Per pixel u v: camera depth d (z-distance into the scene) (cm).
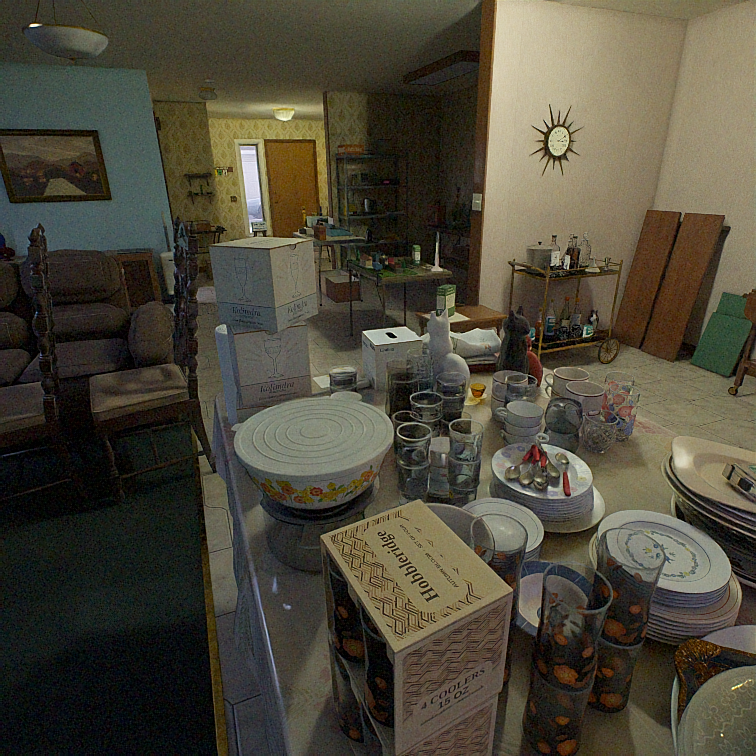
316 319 518.6
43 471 255.9
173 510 224.0
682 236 376.1
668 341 387.5
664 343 390.7
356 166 679.7
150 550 200.1
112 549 201.1
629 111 368.5
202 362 403.3
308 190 1002.0
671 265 384.6
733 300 358.7
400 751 46.0
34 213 500.1
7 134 468.9
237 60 460.9
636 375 362.4
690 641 66.3
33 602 176.4
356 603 47.1
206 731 134.3
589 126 360.1
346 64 485.6
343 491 79.3
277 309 102.5
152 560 194.9
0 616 171.0
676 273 380.8
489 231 359.6
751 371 356.7
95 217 521.0
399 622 43.3
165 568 190.8
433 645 42.9
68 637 162.7
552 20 321.8
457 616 43.7
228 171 934.0
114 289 312.0
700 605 70.5
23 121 471.8
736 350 352.1
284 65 485.1
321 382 166.2
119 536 208.3
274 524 85.7
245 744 131.1
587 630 70.3
